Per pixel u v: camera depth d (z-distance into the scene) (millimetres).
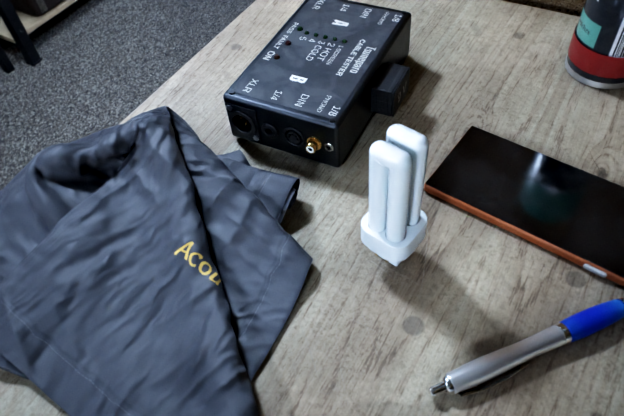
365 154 418
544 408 291
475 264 350
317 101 392
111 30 2149
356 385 307
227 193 373
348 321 332
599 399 291
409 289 342
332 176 407
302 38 442
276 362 319
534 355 301
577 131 416
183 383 306
